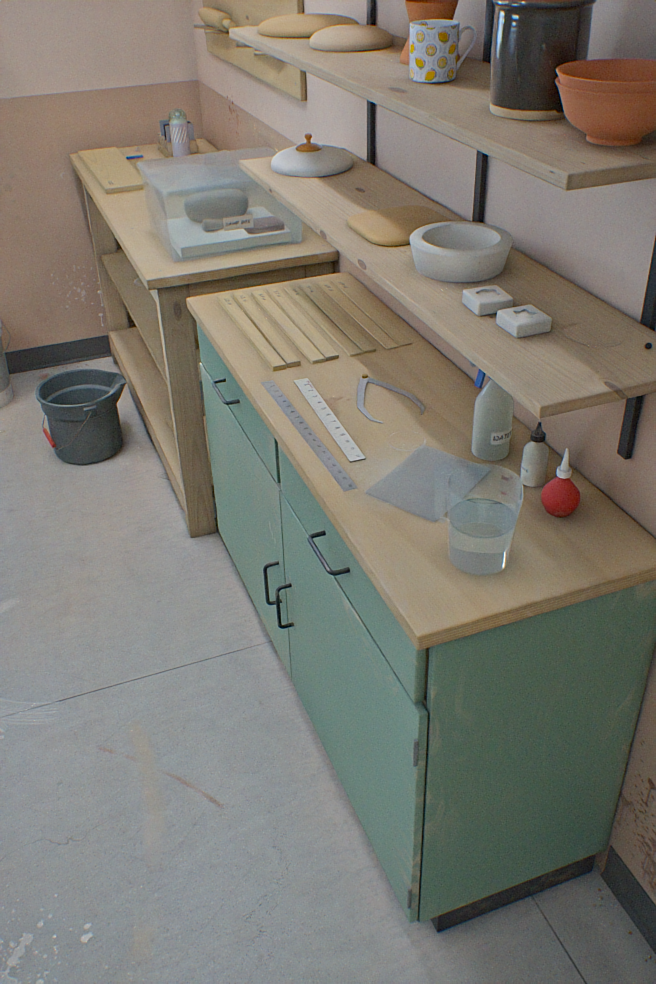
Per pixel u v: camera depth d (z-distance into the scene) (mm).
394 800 1688
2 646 2583
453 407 1905
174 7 3519
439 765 1538
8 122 3516
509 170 1695
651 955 1803
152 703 2390
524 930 1852
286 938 1851
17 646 2582
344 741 1944
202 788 2162
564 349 1344
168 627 2631
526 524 1558
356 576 1602
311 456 1758
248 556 2496
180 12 3535
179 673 2478
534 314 1402
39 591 2780
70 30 3432
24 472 3347
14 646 2582
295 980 1780
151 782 2180
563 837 1817
